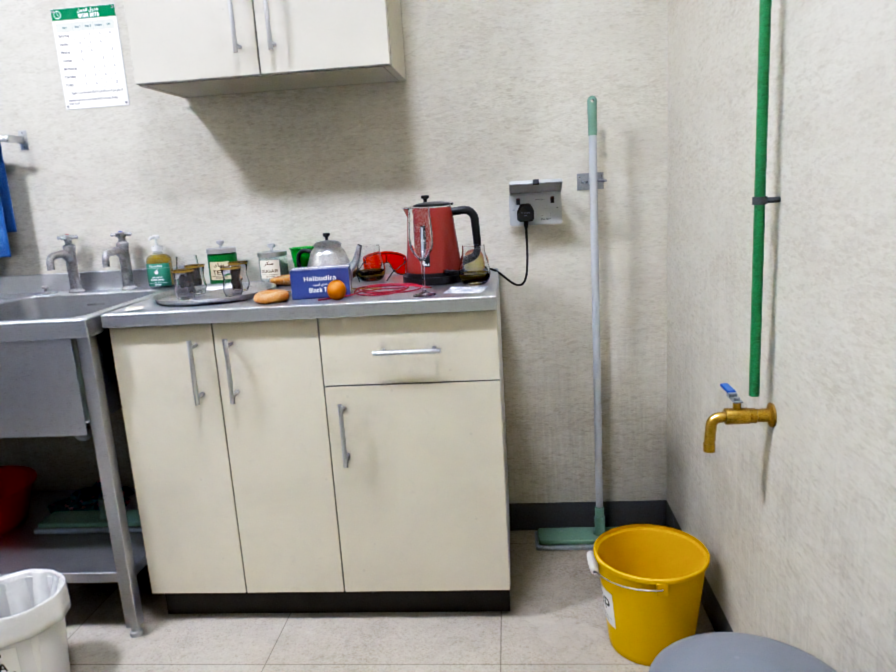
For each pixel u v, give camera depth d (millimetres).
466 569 1888
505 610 1971
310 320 1777
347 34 1842
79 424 1814
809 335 1171
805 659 1048
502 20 2084
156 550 1952
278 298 1796
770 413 1343
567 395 2308
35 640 1675
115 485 1868
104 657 1881
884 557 961
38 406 1812
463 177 2188
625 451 2332
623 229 2182
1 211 2213
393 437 1825
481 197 2196
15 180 2305
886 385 936
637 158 2135
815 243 1133
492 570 1882
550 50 2090
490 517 1851
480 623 1925
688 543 1814
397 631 1913
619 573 1664
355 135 2188
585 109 2117
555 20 2072
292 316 1753
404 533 1880
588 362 2279
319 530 1899
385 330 1767
